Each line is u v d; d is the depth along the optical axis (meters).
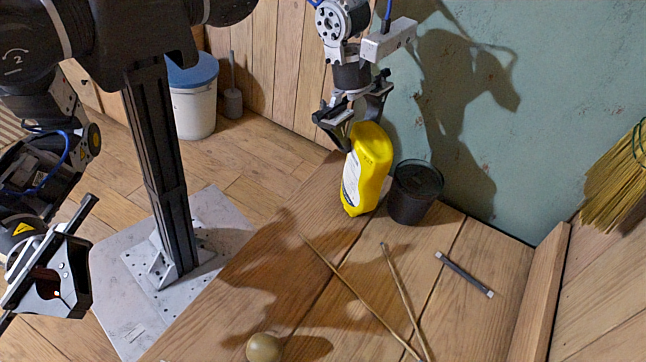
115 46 0.529
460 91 0.678
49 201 0.539
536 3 0.548
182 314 0.591
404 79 0.719
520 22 0.571
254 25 1.925
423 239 0.741
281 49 1.923
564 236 0.668
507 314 0.658
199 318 0.590
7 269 0.416
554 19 0.547
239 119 2.232
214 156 2.014
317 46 1.806
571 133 0.623
